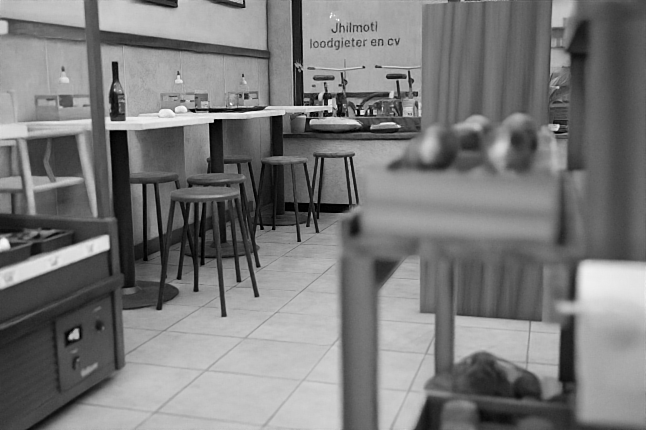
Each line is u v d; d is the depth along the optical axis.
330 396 2.101
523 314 2.753
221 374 2.277
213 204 2.853
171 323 2.787
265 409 2.022
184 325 2.759
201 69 4.497
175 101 3.885
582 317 0.757
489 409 1.384
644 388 0.749
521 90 2.632
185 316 2.871
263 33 5.453
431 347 2.485
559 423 1.350
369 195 0.939
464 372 1.581
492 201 0.896
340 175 5.135
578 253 0.862
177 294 3.152
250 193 5.303
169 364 2.367
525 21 2.593
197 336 2.633
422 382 2.191
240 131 5.096
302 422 1.940
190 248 3.707
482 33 2.640
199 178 3.390
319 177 4.901
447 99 2.711
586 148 0.842
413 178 0.920
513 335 2.592
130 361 2.399
